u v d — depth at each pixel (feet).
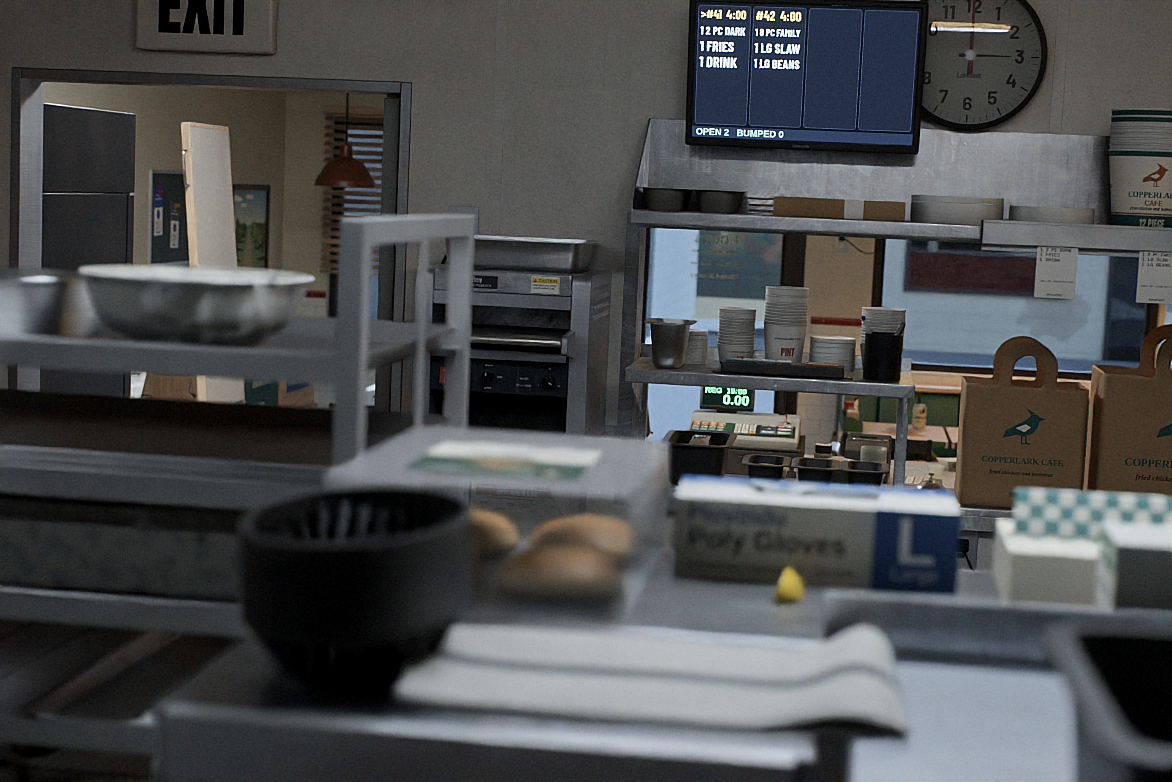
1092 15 13.349
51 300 6.800
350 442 5.839
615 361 14.062
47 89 23.482
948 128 13.563
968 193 13.576
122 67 14.355
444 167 14.093
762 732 3.824
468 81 14.003
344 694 3.969
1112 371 14.248
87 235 16.313
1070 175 13.467
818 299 32.439
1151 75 13.335
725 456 14.236
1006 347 14.226
